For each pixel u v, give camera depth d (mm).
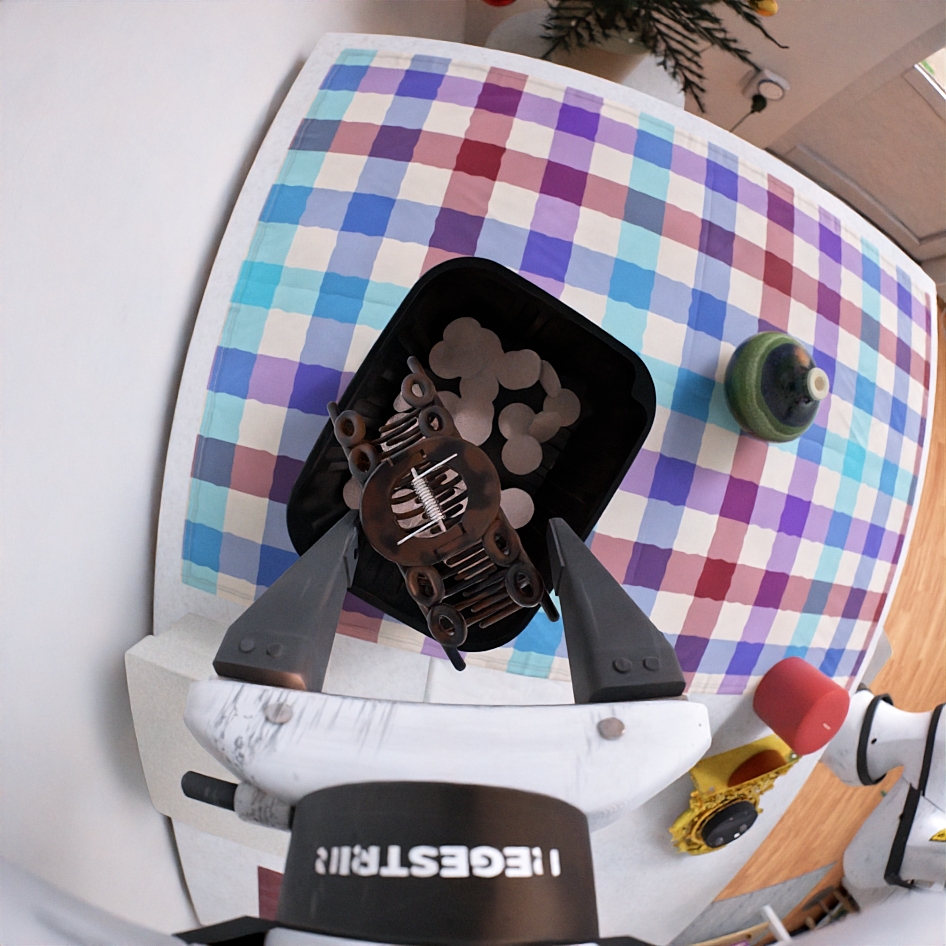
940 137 493
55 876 141
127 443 285
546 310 247
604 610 128
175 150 221
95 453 248
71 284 182
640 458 328
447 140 300
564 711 95
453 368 299
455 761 84
